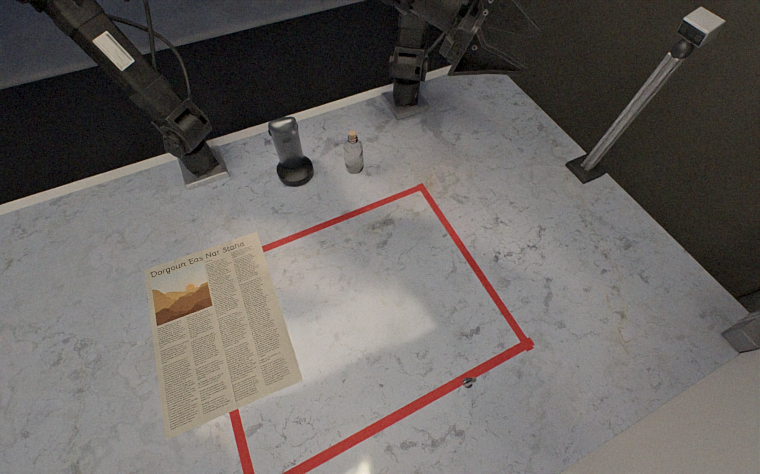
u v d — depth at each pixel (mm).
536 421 523
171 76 2182
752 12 1052
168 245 660
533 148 790
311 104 2074
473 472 491
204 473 487
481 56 393
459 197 722
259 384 543
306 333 583
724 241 1351
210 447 502
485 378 552
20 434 507
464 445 507
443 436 512
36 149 1878
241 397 534
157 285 620
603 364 564
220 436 509
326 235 674
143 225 680
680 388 548
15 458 493
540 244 670
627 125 641
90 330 581
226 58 2275
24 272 630
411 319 596
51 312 595
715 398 458
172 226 680
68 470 487
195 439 507
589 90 1622
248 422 518
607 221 697
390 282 629
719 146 1251
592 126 1678
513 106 856
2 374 546
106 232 672
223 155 769
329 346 573
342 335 582
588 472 446
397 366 559
